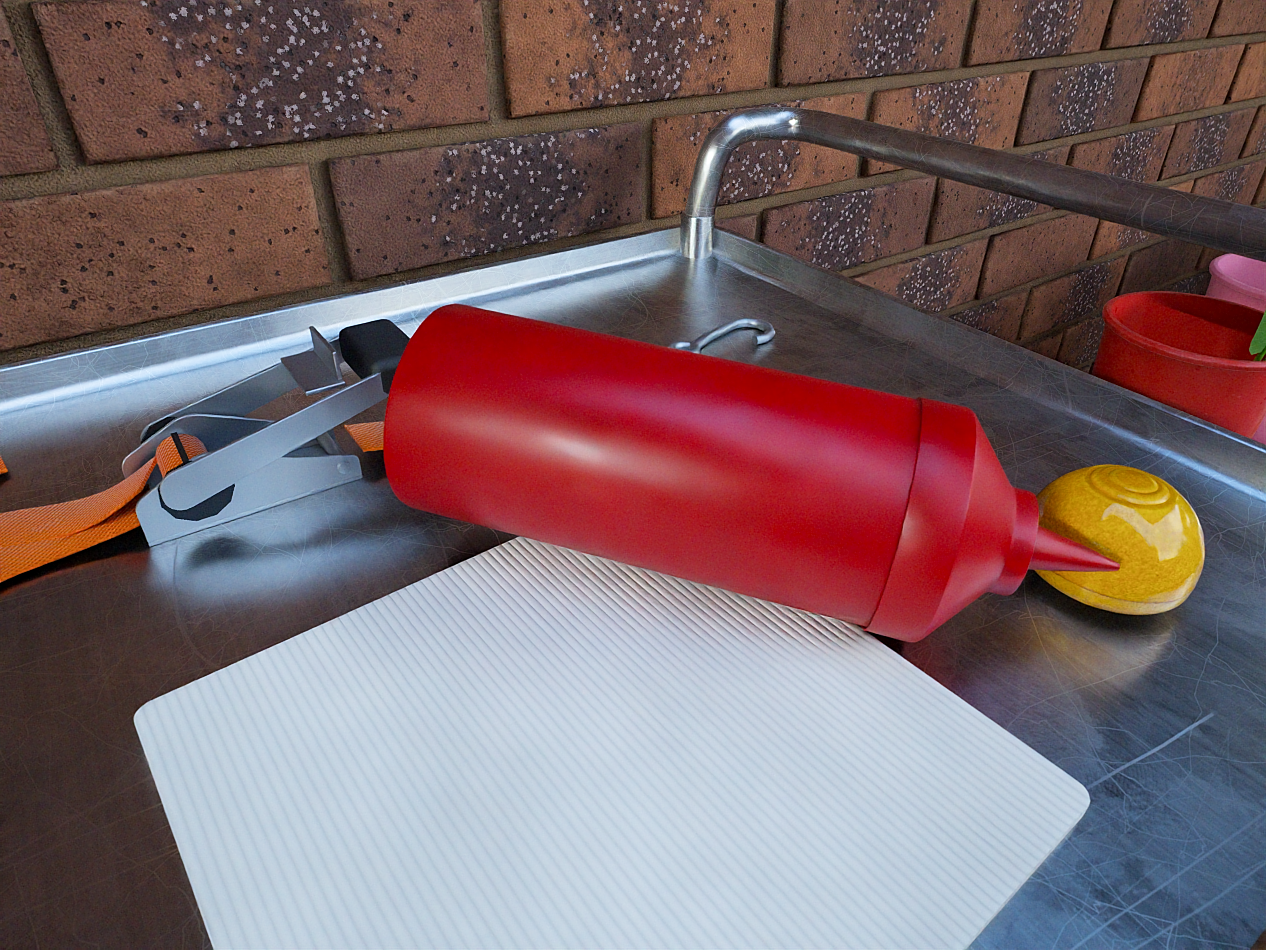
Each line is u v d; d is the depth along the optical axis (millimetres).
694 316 516
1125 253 1148
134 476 333
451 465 268
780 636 278
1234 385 714
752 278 573
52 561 308
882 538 239
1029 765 236
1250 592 306
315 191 491
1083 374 410
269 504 341
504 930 196
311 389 330
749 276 576
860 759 237
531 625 281
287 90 452
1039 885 211
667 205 639
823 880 207
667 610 288
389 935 194
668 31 570
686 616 285
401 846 213
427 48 485
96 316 448
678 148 621
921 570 237
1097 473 293
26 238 414
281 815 220
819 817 221
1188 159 1115
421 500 285
